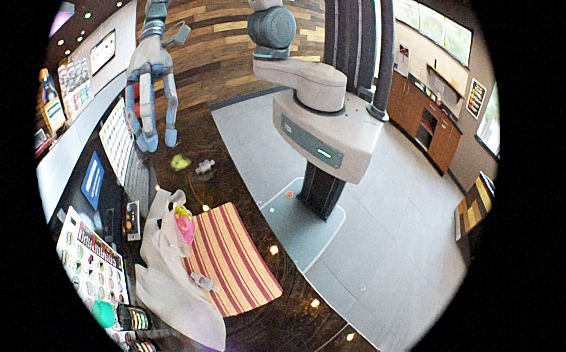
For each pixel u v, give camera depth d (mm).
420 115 1360
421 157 1338
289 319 139
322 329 98
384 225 838
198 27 1653
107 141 260
